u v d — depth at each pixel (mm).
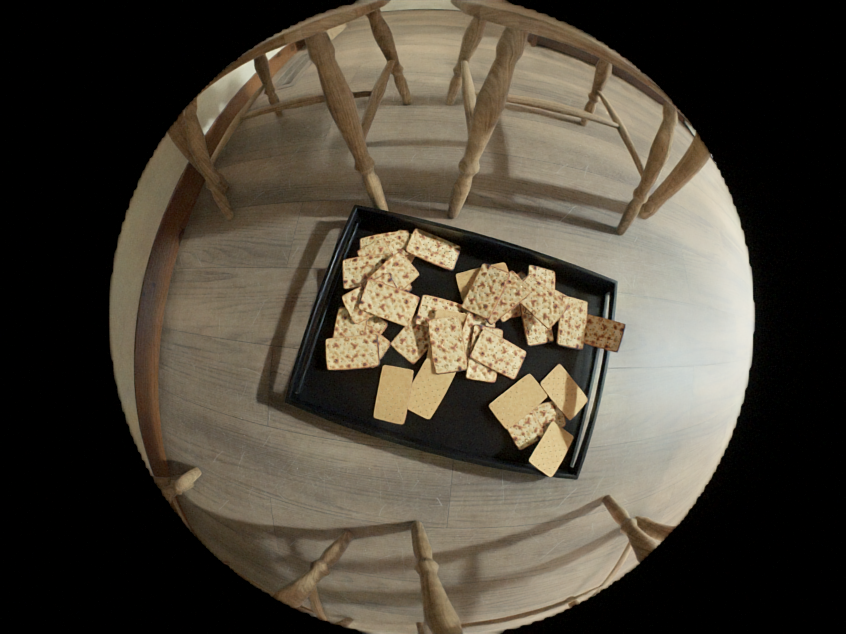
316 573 290
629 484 461
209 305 536
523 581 416
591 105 548
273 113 662
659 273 559
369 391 496
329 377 500
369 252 519
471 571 428
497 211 580
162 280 512
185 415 482
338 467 476
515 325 521
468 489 470
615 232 577
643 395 502
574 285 538
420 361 507
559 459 436
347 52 740
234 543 413
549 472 420
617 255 565
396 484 472
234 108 604
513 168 605
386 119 637
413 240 528
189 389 496
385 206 549
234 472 463
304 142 625
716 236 598
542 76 706
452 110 646
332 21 154
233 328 526
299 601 192
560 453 443
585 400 484
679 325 533
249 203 588
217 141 598
